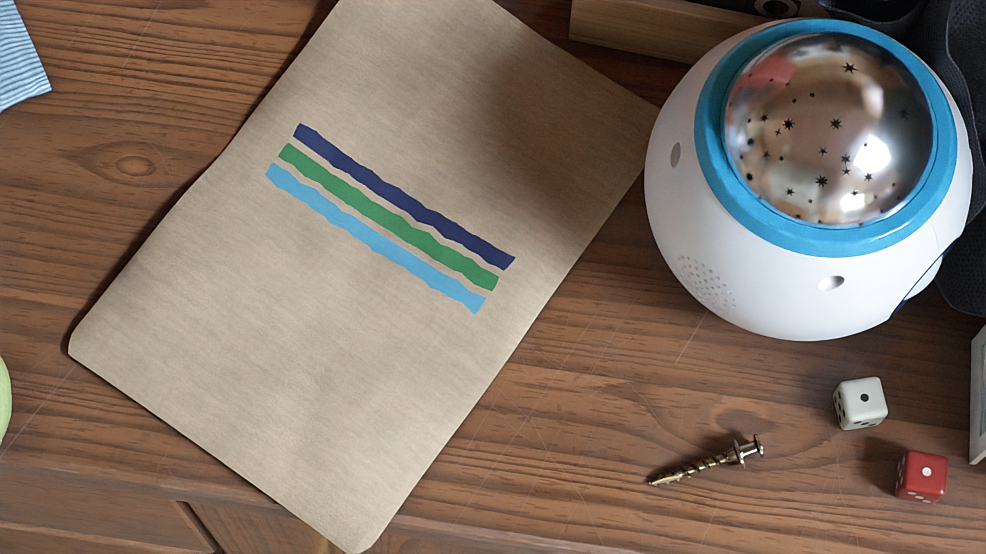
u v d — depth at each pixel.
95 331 0.637
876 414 0.615
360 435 0.618
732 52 0.581
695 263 0.586
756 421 0.630
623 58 0.685
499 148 0.668
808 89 0.548
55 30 0.690
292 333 0.633
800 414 0.631
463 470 0.624
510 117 0.674
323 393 0.623
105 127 0.674
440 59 0.680
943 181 0.563
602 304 0.647
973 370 0.633
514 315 0.641
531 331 0.643
